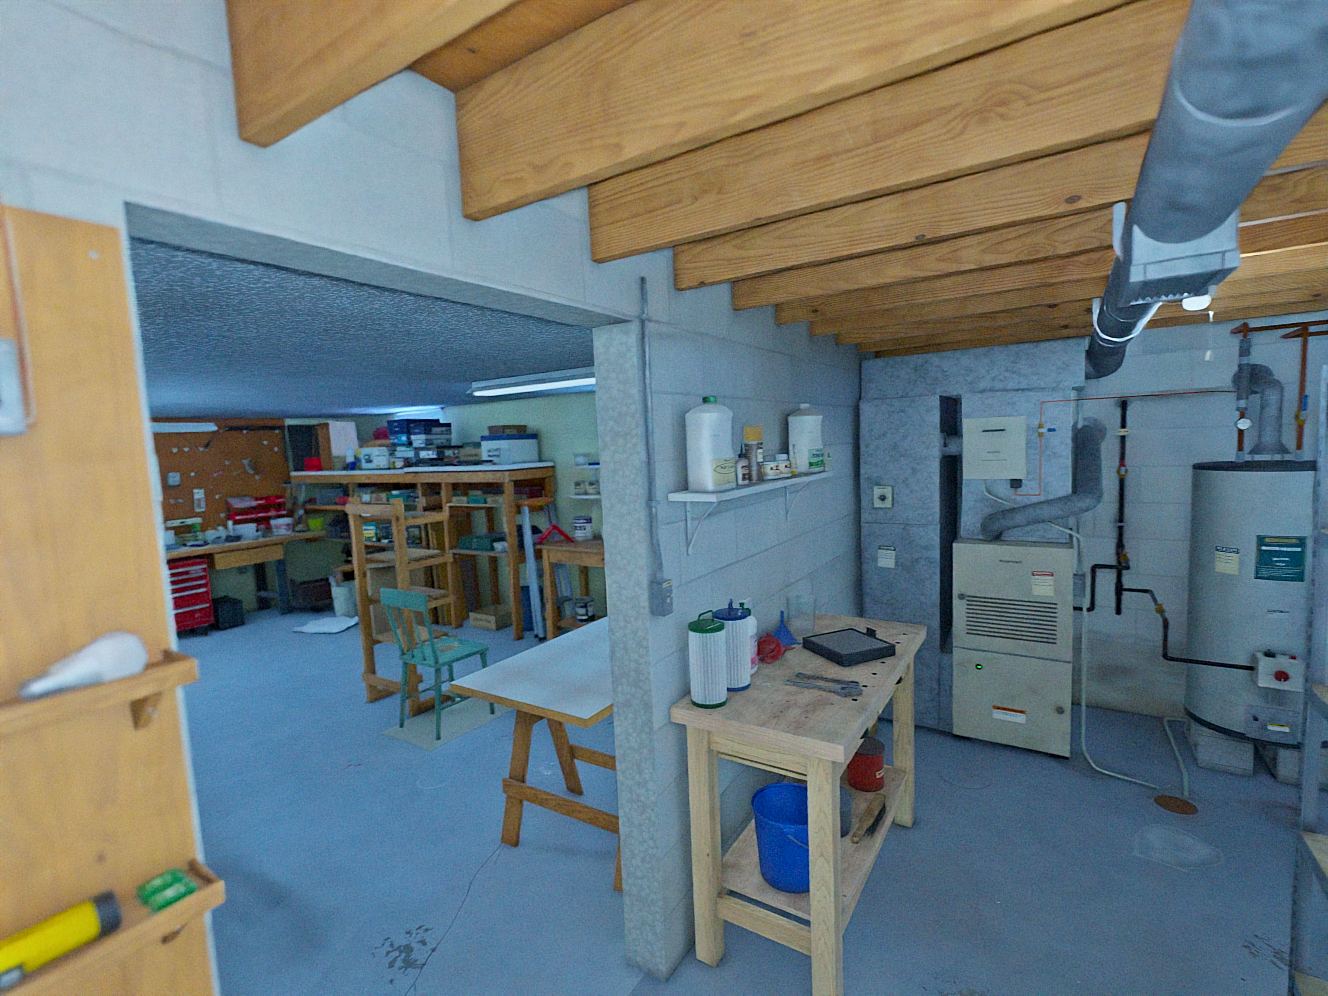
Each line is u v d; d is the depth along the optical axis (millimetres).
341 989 1971
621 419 1809
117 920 744
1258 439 2915
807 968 1971
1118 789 2853
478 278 1285
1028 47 1049
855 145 1214
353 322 2191
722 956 2031
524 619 5703
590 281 1587
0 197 701
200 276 1567
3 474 705
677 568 1966
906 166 1169
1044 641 3088
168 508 6256
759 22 885
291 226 974
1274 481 2707
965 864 2408
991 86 1083
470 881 2438
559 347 2953
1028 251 1757
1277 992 1817
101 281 774
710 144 1377
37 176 734
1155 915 2119
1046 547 3044
